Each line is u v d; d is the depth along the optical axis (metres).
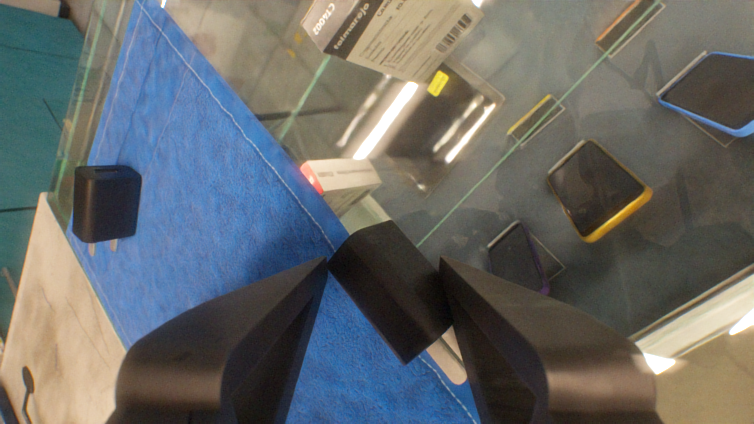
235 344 0.072
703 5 0.429
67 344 0.373
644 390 0.066
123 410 0.067
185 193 0.228
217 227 0.215
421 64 0.337
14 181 1.219
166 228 0.244
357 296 0.132
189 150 0.220
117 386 0.067
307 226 0.178
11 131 1.338
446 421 0.152
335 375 0.181
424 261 0.144
